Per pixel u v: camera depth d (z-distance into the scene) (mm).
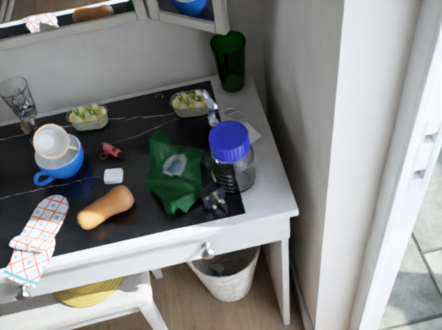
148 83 1429
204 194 1120
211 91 1389
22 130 1381
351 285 1392
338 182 1001
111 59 1344
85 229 1164
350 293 1433
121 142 1313
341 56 752
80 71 1354
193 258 1237
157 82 1432
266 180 1191
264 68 1463
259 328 1744
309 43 908
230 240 1206
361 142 918
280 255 1384
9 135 1375
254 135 1259
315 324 1570
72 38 1274
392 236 1119
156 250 1178
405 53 772
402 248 1173
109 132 1340
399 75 806
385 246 1122
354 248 1228
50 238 1152
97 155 1296
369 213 1115
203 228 1131
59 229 1173
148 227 1149
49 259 1126
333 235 1160
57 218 1188
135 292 1385
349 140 907
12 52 1272
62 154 1198
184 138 1297
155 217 1163
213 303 1817
